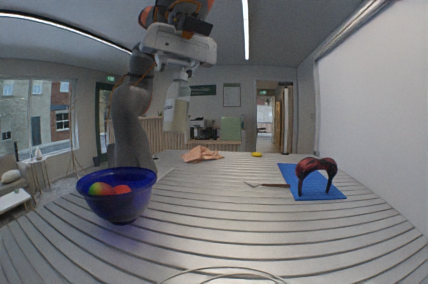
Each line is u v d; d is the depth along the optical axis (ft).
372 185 1.747
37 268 0.476
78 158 10.531
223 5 5.173
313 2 3.863
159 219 1.520
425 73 0.499
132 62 2.183
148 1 4.399
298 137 13.713
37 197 5.416
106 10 4.163
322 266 0.814
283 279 0.779
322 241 1.087
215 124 15.013
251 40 8.636
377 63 1.390
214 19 6.378
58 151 8.819
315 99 3.999
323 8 4.012
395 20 0.627
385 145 1.487
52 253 0.706
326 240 1.079
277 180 2.534
